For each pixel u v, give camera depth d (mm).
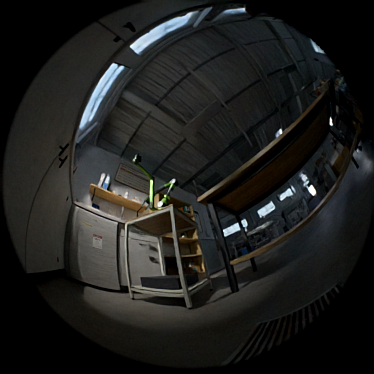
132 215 1923
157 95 2423
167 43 924
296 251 604
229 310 239
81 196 1271
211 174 5172
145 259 1066
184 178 5061
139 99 2141
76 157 801
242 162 4929
